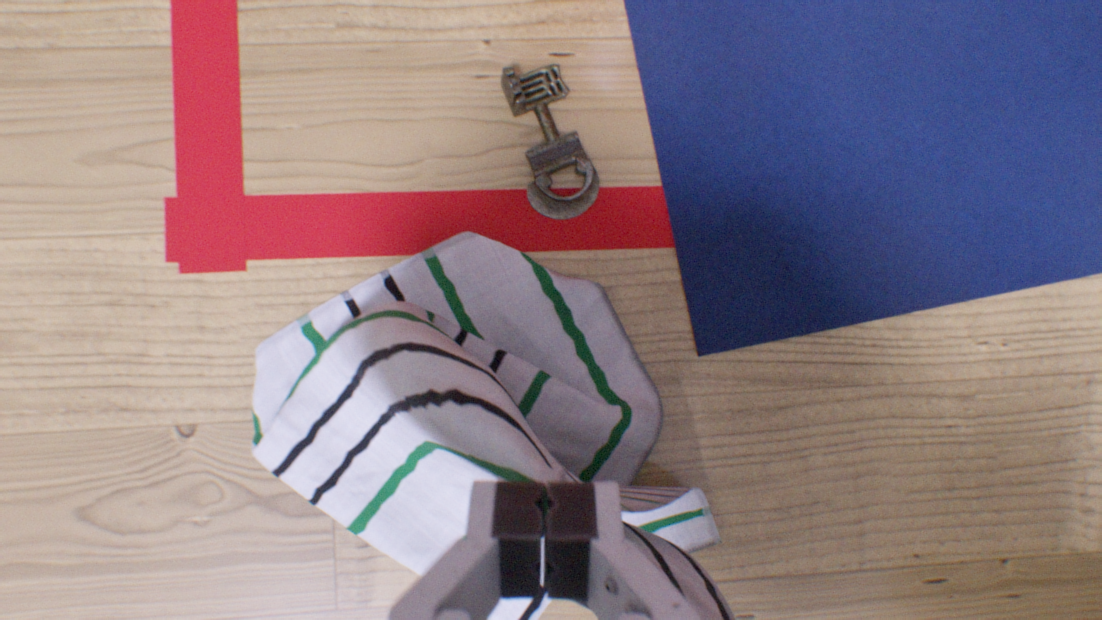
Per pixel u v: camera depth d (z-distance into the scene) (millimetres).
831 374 373
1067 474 379
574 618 357
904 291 375
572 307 357
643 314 367
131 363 348
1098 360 384
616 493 153
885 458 373
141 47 356
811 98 378
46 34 353
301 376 339
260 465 350
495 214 364
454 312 359
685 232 369
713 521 354
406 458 343
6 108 350
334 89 362
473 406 198
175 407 348
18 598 338
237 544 347
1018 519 376
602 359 363
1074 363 383
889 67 382
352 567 350
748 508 366
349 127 362
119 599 341
